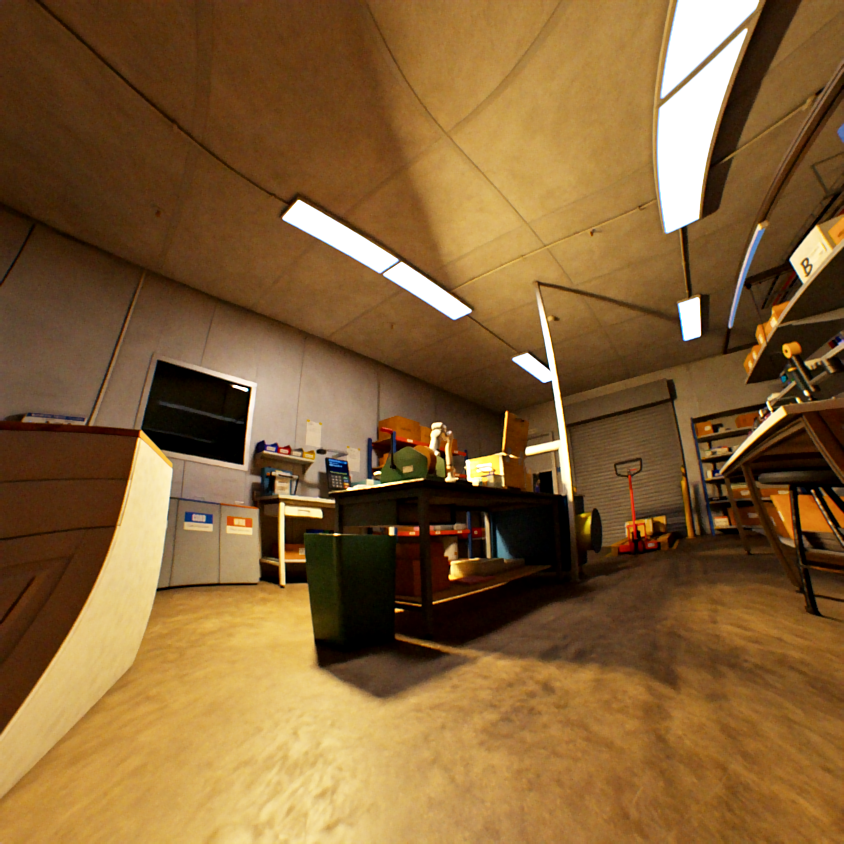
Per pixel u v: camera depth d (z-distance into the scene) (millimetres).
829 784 684
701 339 4678
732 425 4798
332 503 3506
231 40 1625
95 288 2635
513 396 6975
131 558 902
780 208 2632
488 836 506
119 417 2559
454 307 4067
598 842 512
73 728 899
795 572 1743
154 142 1995
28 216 2539
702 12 1642
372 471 4784
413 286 3667
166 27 1636
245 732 733
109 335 2622
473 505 3111
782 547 1779
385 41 1592
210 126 1897
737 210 2584
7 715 673
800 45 1863
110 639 898
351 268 3379
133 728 828
